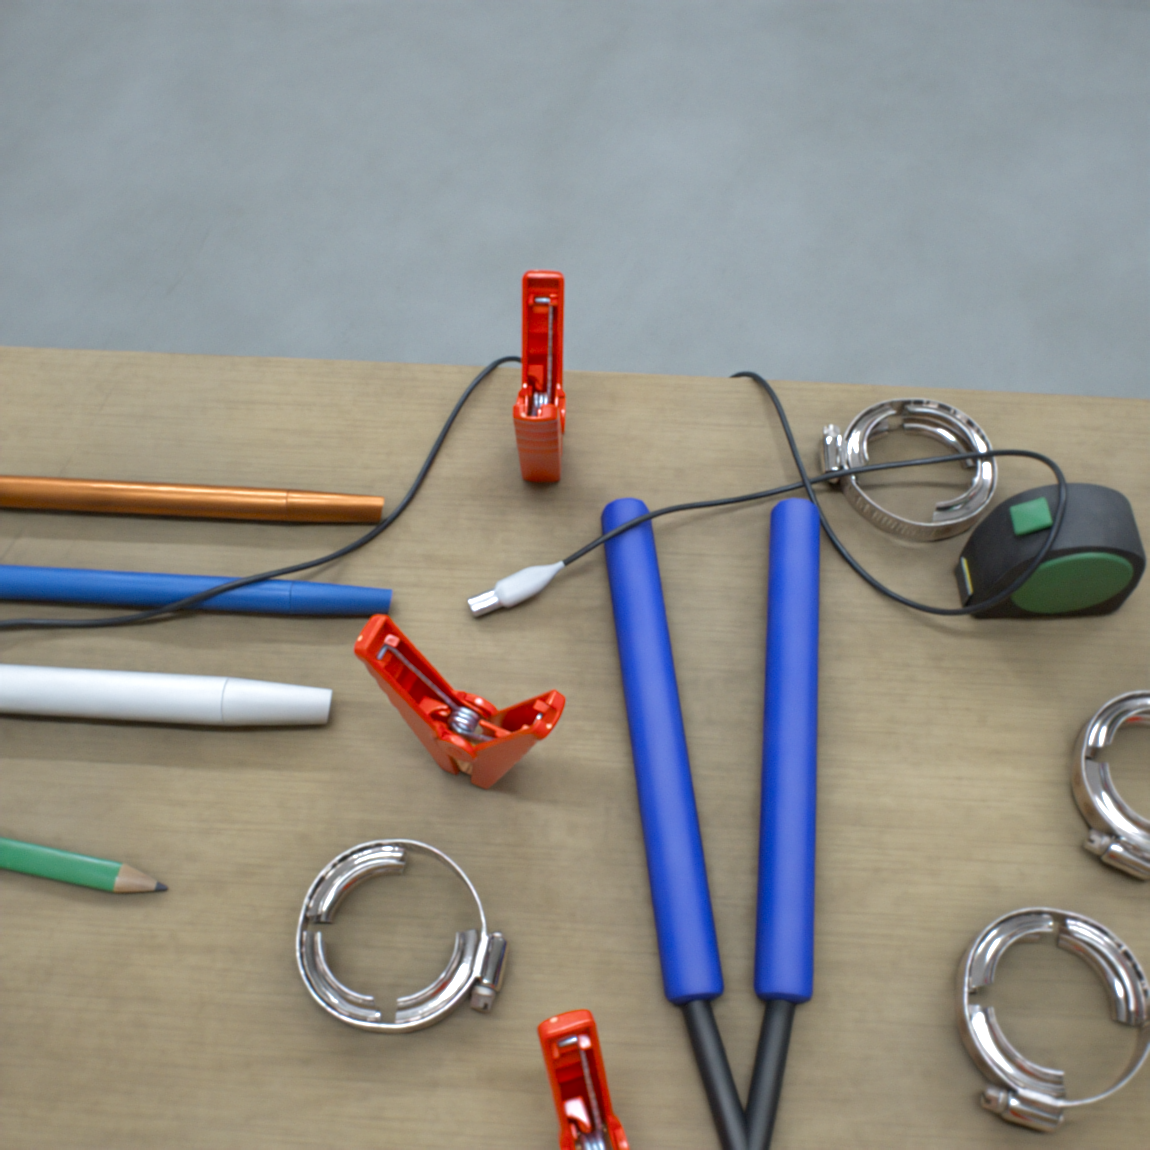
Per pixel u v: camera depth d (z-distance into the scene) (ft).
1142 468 2.059
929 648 1.898
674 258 6.235
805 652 1.810
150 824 1.759
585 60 6.944
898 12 7.168
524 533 1.992
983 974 1.608
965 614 1.827
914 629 1.913
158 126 6.679
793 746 1.739
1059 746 1.822
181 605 1.871
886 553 1.978
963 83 6.879
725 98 6.801
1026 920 1.644
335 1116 1.576
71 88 6.826
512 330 6.007
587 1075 1.393
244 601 1.879
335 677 1.870
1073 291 6.153
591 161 6.560
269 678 1.868
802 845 1.673
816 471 2.052
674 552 1.976
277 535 1.987
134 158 6.562
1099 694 1.863
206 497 1.957
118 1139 1.560
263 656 1.886
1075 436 2.089
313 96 6.794
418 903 1.708
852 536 1.992
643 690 1.780
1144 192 6.489
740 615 1.923
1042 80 6.900
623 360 5.924
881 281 6.173
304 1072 1.601
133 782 1.788
